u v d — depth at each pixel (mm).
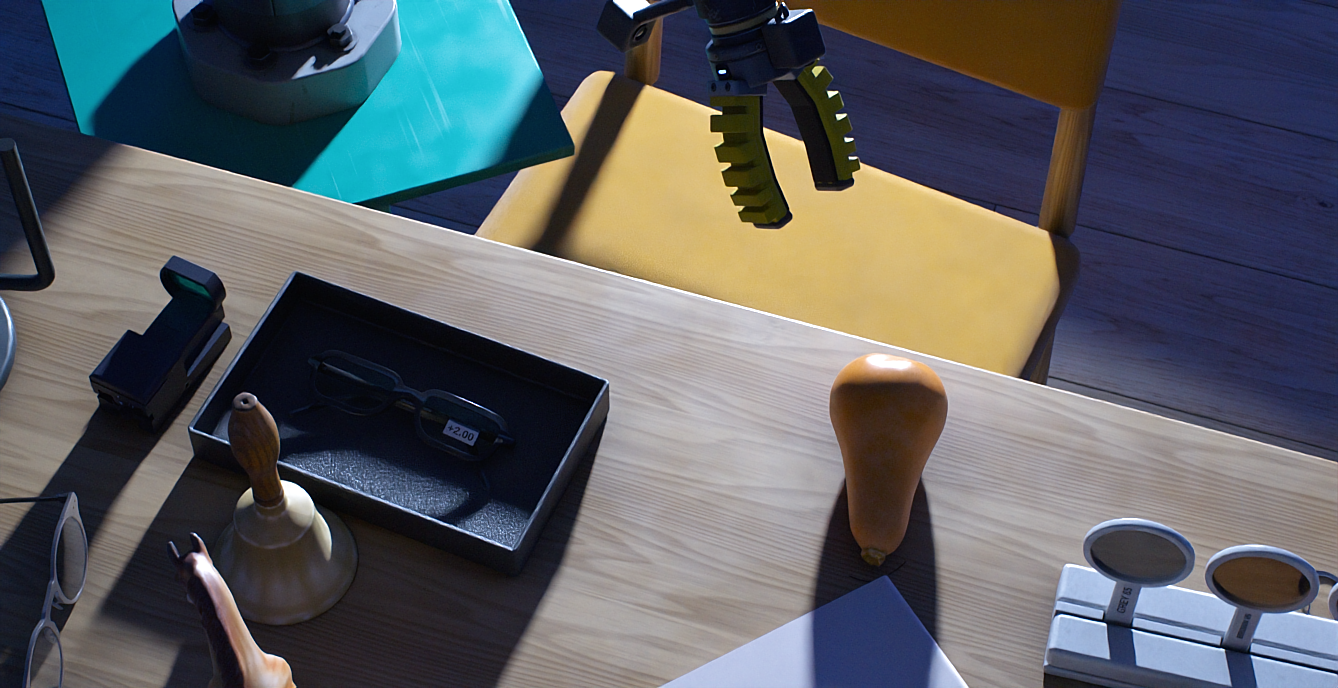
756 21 1262
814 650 1305
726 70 1270
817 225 1862
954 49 1753
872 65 2612
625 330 1449
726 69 1270
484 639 1319
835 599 1336
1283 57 2622
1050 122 2563
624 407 1414
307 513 1304
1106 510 1372
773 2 1268
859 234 1857
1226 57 2622
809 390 1423
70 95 1770
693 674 1296
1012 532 1363
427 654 1314
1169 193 2503
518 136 1747
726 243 1851
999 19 1709
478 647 1316
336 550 1335
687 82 2595
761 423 1408
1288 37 2641
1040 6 1681
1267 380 2358
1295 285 2430
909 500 1345
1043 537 1361
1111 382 2356
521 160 1735
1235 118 2567
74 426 1404
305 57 1732
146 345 1393
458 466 1384
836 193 1882
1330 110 2575
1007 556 1353
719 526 1365
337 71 1727
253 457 1239
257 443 1231
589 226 1860
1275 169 2524
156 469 1386
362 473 1380
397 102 1767
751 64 1264
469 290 1467
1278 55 2624
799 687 1291
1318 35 2643
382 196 1713
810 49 1250
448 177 1723
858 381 1351
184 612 1329
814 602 1335
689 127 1923
